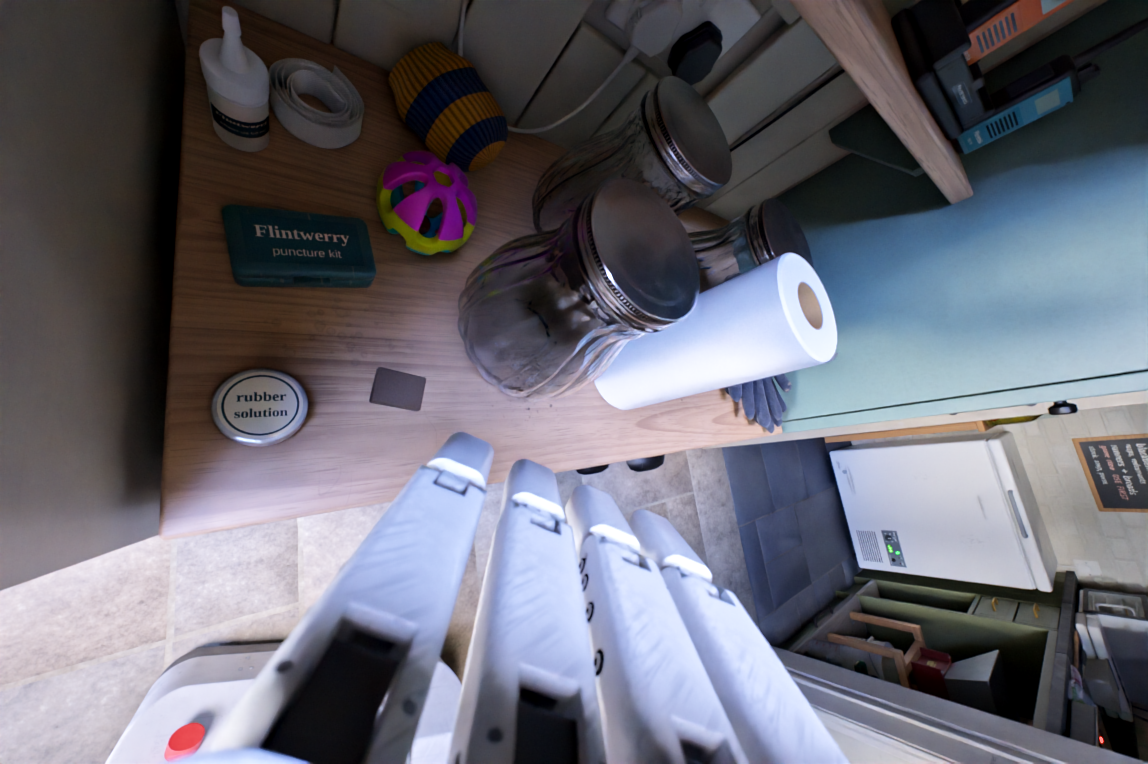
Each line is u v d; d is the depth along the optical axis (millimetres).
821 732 56
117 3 218
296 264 284
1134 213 417
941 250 538
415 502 64
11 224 132
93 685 722
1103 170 433
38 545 147
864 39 273
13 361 133
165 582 803
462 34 366
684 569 93
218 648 785
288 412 253
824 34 265
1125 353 421
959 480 2176
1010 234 487
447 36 372
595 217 239
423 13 351
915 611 2077
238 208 271
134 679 751
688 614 76
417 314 356
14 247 134
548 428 410
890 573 2527
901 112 345
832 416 647
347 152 353
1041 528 2156
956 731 1221
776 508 2208
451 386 359
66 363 167
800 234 445
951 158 427
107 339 206
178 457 244
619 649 57
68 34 168
